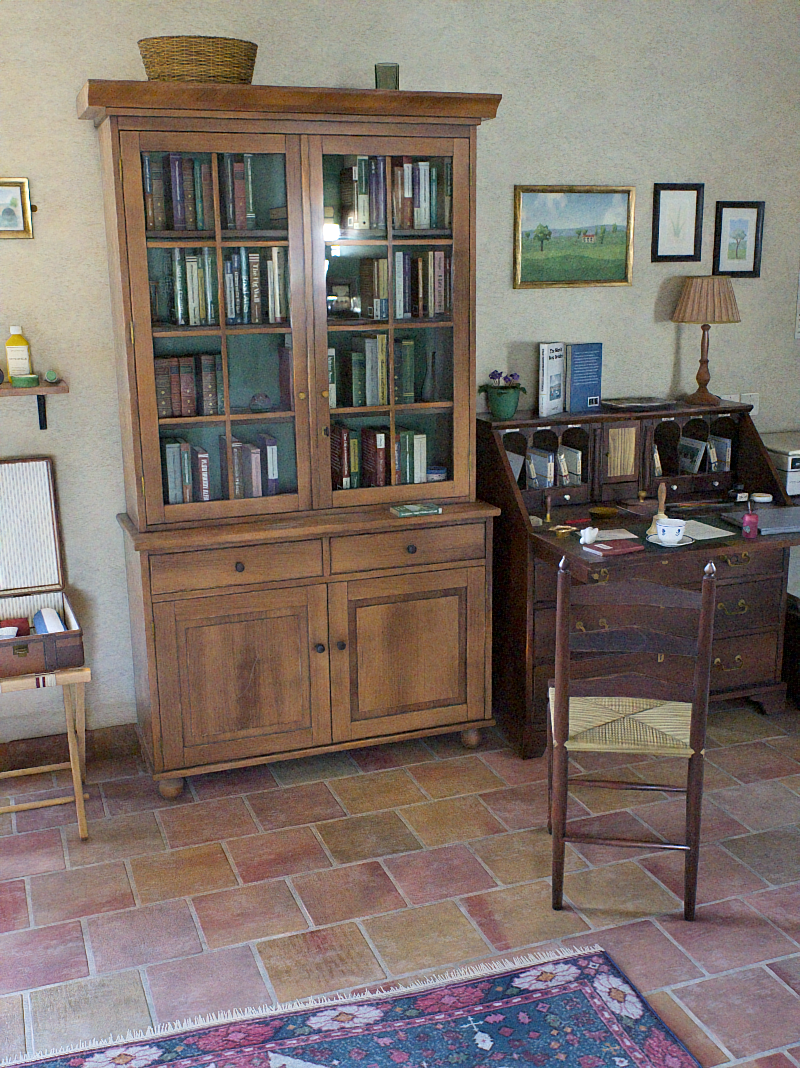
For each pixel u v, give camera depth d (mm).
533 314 3936
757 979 2579
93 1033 2429
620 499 3980
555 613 3638
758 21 3979
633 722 2887
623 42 3823
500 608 3791
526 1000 2504
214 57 3107
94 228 3381
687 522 3626
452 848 3164
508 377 3758
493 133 3739
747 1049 2352
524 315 3925
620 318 4056
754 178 4115
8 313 3352
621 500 3762
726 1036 2392
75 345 3437
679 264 4089
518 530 3602
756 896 2908
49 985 2594
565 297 3963
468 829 3267
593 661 3730
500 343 3918
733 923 2792
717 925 2785
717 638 3885
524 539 3567
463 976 2595
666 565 3744
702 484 4076
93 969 2650
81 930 2802
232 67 3147
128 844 3209
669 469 4085
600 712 2941
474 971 2614
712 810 3357
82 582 3607
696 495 4028
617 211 3952
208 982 2595
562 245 3910
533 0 3684
